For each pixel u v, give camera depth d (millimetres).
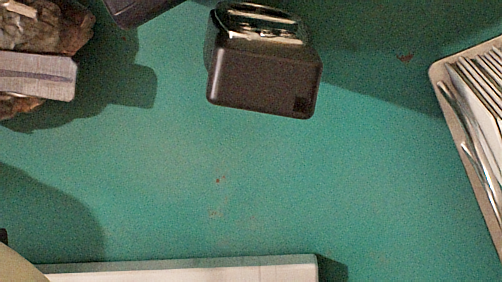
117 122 617
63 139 619
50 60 569
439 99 611
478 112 531
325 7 603
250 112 616
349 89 613
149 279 617
